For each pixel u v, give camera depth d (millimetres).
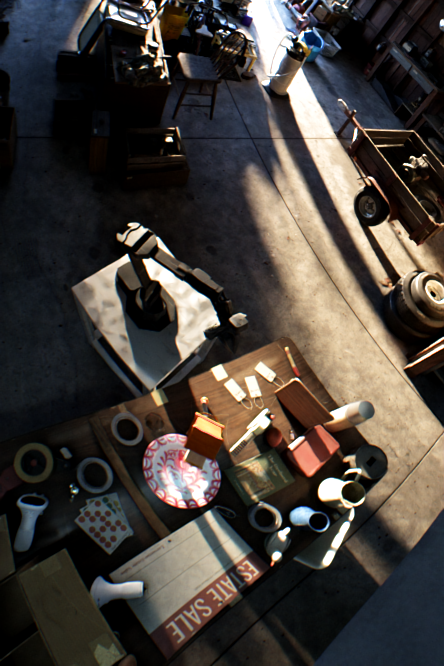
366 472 885
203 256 1878
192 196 2135
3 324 569
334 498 699
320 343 2009
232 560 364
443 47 6235
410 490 1434
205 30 3016
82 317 769
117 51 1877
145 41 2210
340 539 731
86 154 1597
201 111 2793
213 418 741
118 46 1910
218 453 679
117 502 304
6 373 453
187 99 2750
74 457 312
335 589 644
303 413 953
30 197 1072
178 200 2017
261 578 361
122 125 1998
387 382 2079
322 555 654
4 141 919
